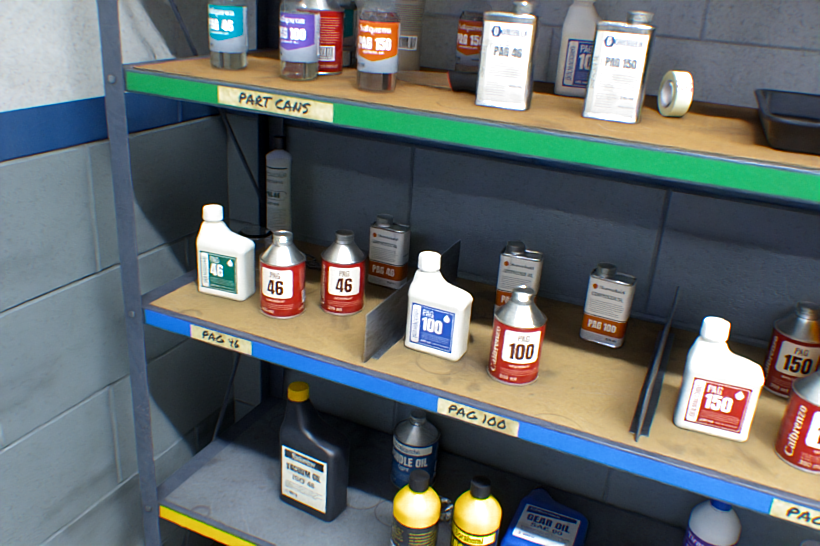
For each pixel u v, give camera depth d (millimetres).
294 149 1420
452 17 1214
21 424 1165
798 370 995
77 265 1199
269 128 1409
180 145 1362
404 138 1316
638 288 1227
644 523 1322
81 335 1240
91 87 1148
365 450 1466
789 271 1121
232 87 945
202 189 1448
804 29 1013
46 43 1058
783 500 819
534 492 1309
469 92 1001
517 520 1204
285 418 1250
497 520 1101
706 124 891
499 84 887
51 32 1061
